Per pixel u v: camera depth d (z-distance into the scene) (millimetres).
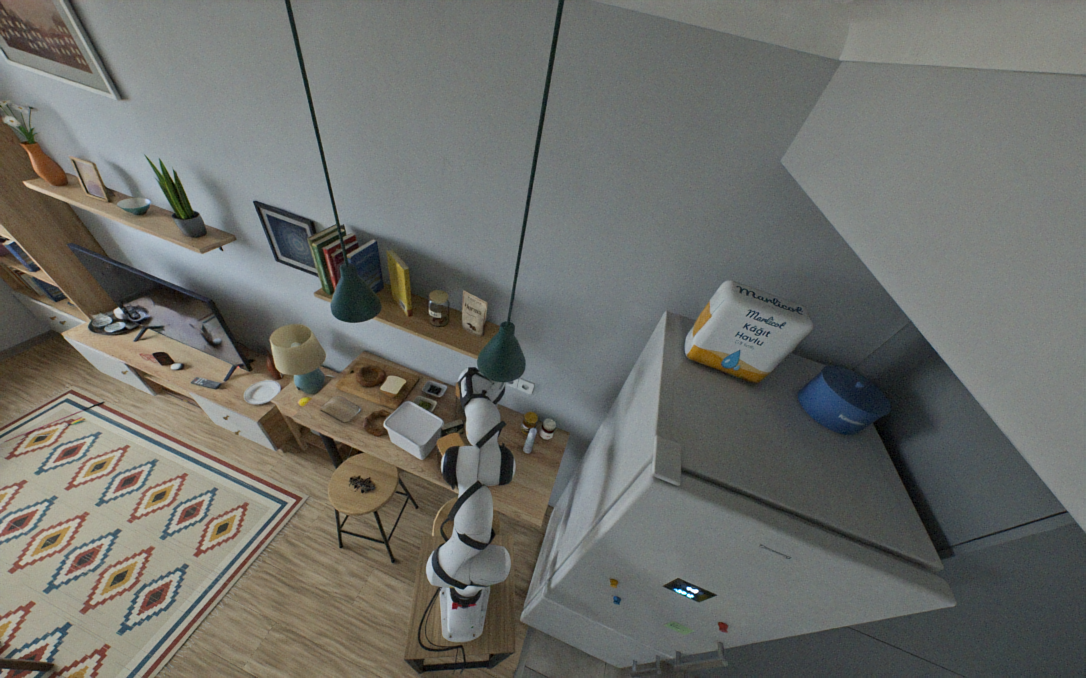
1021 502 642
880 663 1101
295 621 1822
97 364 2362
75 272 2187
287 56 1106
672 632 1238
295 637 1780
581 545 1101
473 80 979
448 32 928
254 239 1718
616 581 1096
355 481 1740
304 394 2100
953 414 804
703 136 890
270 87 1191
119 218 1675
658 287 1186
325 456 2455
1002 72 358
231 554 1968
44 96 1572
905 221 410
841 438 883
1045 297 256
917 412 885
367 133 1180
